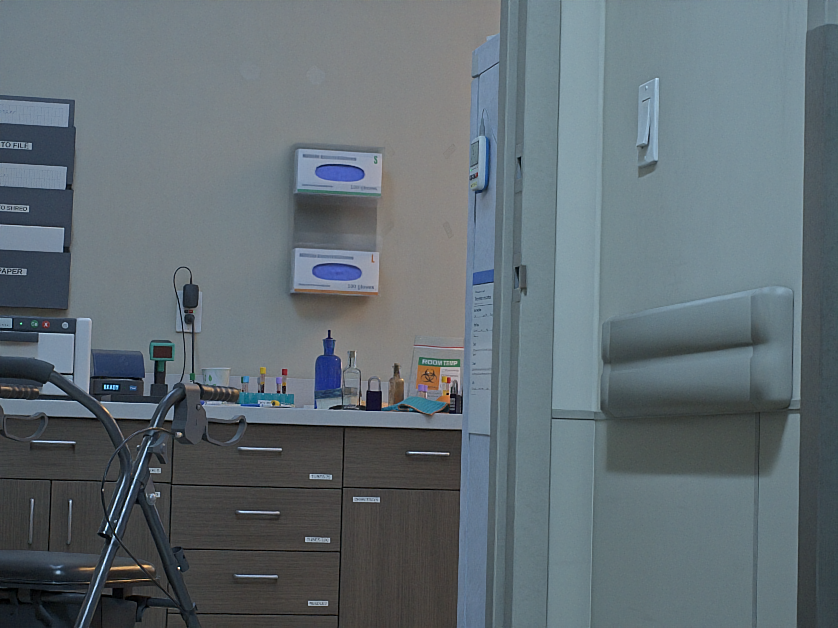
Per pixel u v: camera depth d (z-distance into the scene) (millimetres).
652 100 2931
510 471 3110
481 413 3831
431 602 5524
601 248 3134
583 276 3137
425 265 6200
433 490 5544
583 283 3136
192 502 5397
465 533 3914
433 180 6222
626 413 2924
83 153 5991
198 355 6030
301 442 5471
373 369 6145
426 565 5527
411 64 6229
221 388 4010
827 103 2364
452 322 6208
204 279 6048
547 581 3084
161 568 5369
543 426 3096
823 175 2358
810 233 2382
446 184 6230
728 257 2651
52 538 5311
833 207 2357
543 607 3078
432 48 6247
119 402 5349
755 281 2564
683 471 2765
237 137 6096
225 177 6080
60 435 5331
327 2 6182
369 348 6146
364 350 6142
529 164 3116
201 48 6088
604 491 3068
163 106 6052
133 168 6021
